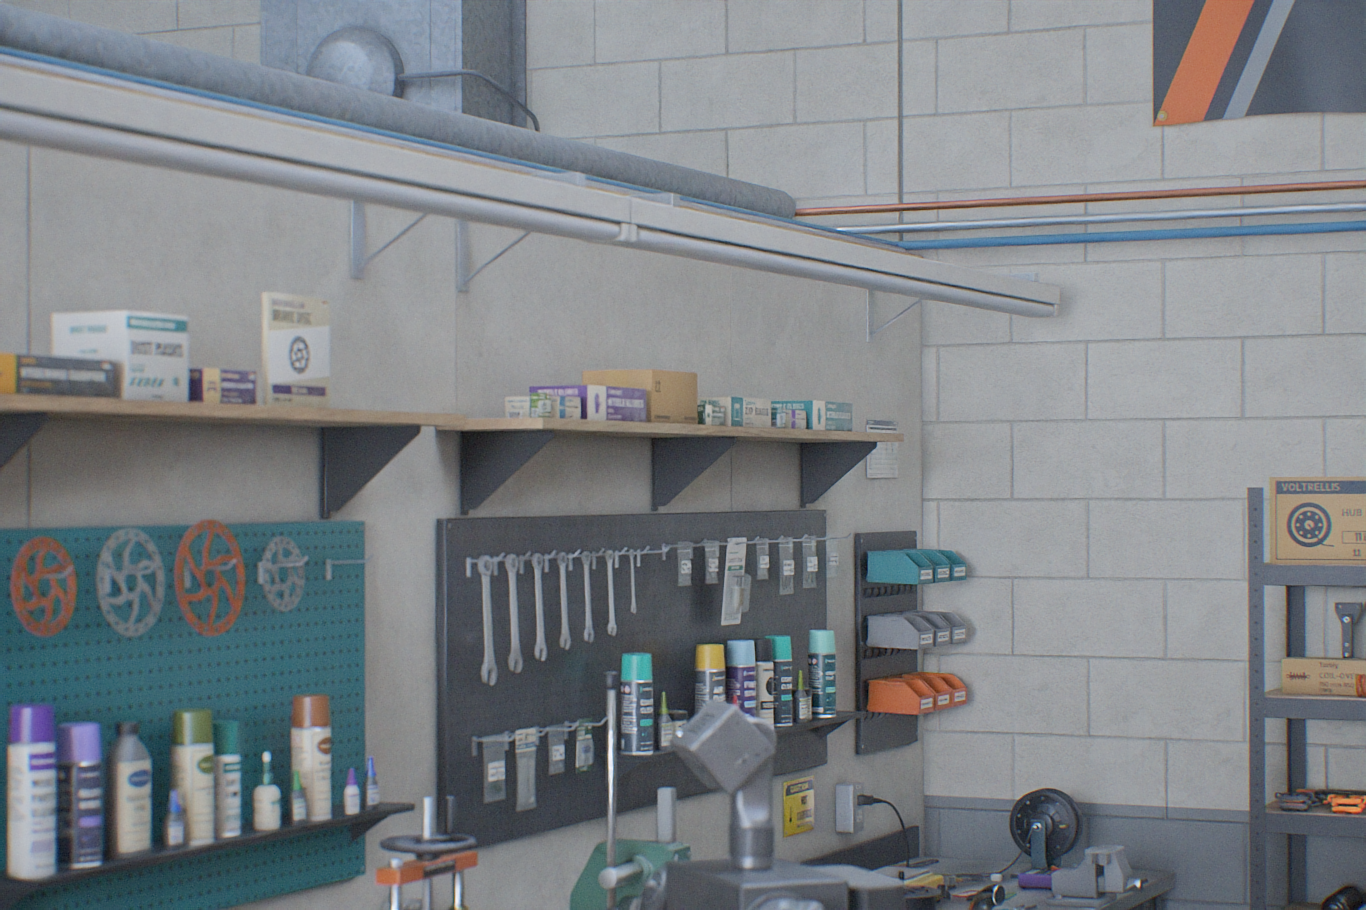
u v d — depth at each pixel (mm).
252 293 4468
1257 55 6875
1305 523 6414
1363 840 6750
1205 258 6935
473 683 5060
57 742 3901
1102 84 7056
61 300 4026
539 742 5287
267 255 4508
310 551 4574
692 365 5978
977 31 7204
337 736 4643
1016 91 7156
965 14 7219
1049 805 6792
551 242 5397
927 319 7257
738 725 3803
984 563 7182
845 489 6768
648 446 5779
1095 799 7046
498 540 5149
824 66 7391
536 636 5280
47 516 3993
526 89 7783
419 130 5516
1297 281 6834
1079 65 7083
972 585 7195
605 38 7679
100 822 3911
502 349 5216
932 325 7250
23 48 4414
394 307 4865
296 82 5123
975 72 7205
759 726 3836
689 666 5897
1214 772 6913
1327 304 6801
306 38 7752
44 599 3876
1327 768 6791
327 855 4613
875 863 6874
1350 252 6778
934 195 7251
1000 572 7162
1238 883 6883
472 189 4232
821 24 7396
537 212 4430
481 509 5139
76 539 4016
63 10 8496
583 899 4816
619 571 5600
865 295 6899
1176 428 6963
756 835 3836
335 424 4499
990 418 7178
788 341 6455
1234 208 6875
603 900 4798
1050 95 7116
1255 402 6877
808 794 6529
